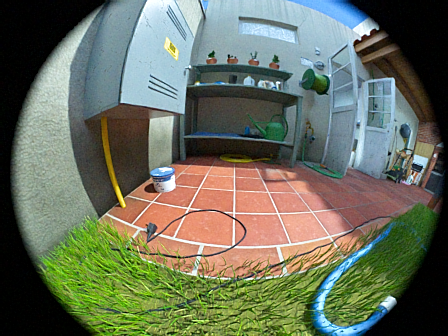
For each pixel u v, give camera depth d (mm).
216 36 879
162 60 271
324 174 1028
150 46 178
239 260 276
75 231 158
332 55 698
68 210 156
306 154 1533
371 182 877
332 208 485
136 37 112
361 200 518
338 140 1143
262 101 1303
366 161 1248
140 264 205
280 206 538
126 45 112
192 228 388
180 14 172
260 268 246
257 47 944
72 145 175
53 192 107
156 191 597
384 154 845
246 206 539
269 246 323
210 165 1086
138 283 149
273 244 328
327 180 883
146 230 335
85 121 207
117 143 413
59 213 118
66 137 144
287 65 1027
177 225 391
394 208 323
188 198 571
